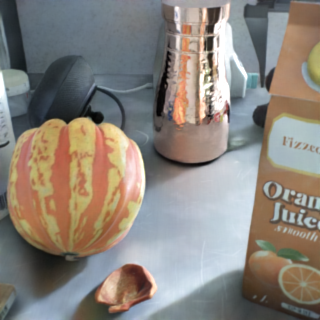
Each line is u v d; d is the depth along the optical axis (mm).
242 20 826
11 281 373
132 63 882
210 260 393
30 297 358
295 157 272
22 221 344
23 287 367
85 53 876
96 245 354
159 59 664
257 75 695
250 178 510
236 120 646
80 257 398
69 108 535
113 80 798
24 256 399
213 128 514
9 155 431
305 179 276
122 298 346
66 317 340
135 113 671
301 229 296
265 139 275
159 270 383
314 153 265
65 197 329
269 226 306
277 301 337
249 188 492
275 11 435
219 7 453
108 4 823
